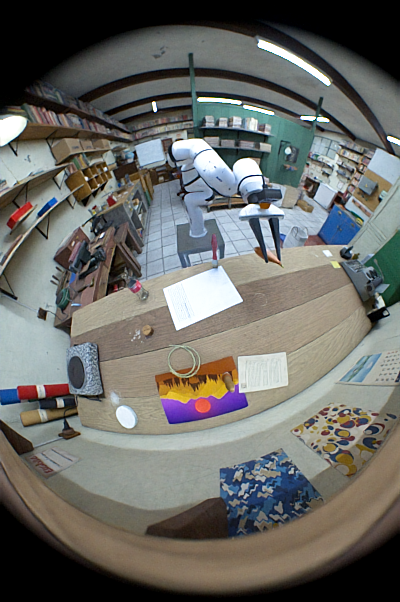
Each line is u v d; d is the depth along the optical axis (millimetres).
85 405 333
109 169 1067
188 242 829
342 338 454
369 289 408
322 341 458
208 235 854
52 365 442
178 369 437
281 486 62
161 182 3675
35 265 374
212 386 412
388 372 128
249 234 2020
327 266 624
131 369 430
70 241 616
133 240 1621
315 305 525
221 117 679
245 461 154
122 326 499
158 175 3559
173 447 247
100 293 774
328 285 569
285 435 197
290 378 411
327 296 543
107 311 528
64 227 650
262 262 618
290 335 476
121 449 198
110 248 969
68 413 317
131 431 320
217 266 587
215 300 539
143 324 503
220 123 738
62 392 323
